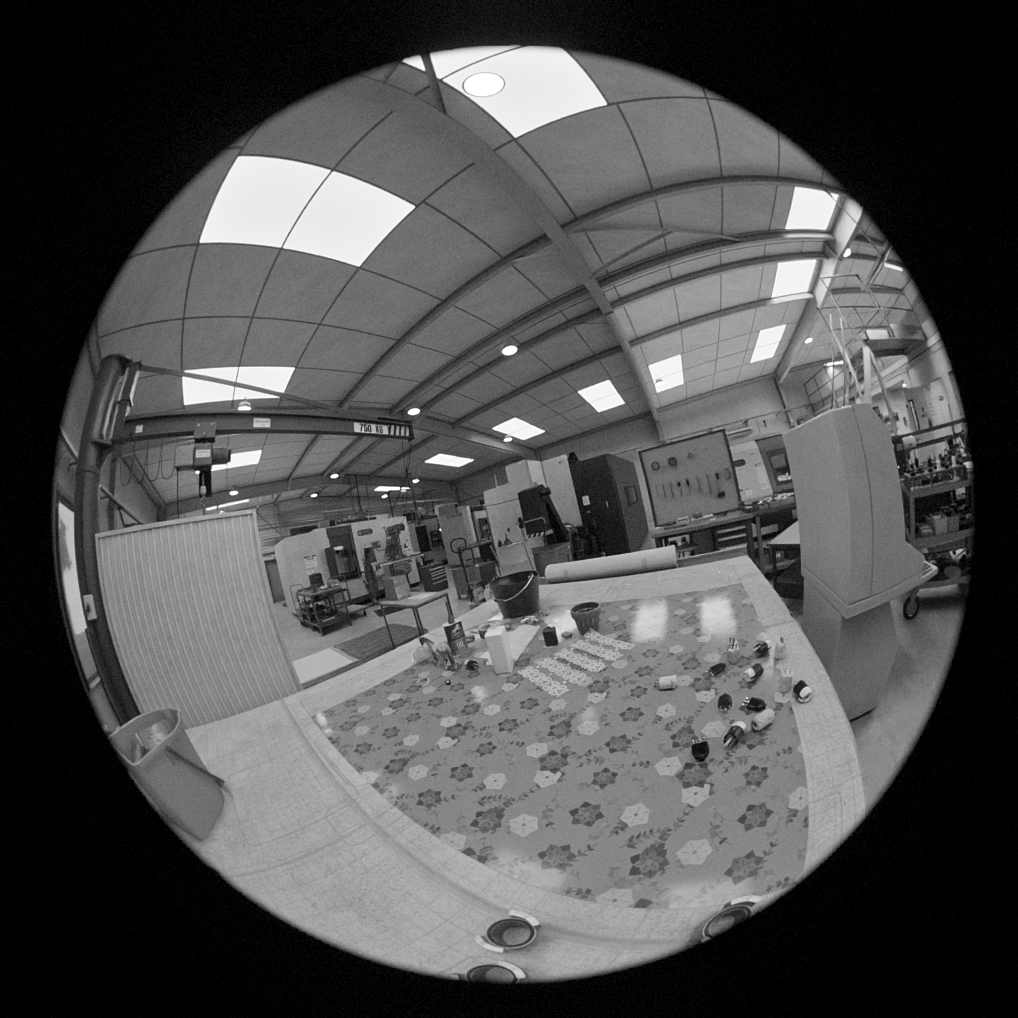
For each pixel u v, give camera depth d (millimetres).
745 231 1958
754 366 7003
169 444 2323
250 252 1133
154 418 981
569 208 2132
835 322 3257
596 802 358
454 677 1065
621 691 731
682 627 985
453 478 16569
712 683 592
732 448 4301
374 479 12796
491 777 491
